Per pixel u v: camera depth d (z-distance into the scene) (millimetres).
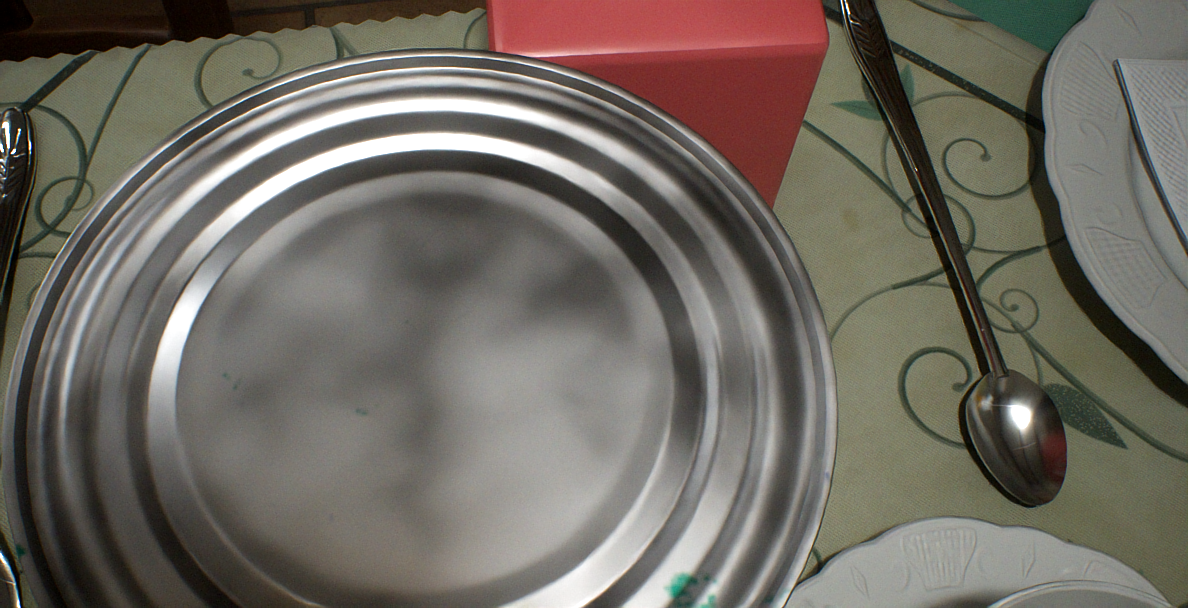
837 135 402
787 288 150
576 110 161
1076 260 382
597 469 138
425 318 146
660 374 144
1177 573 335
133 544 132
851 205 389
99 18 582
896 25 426
